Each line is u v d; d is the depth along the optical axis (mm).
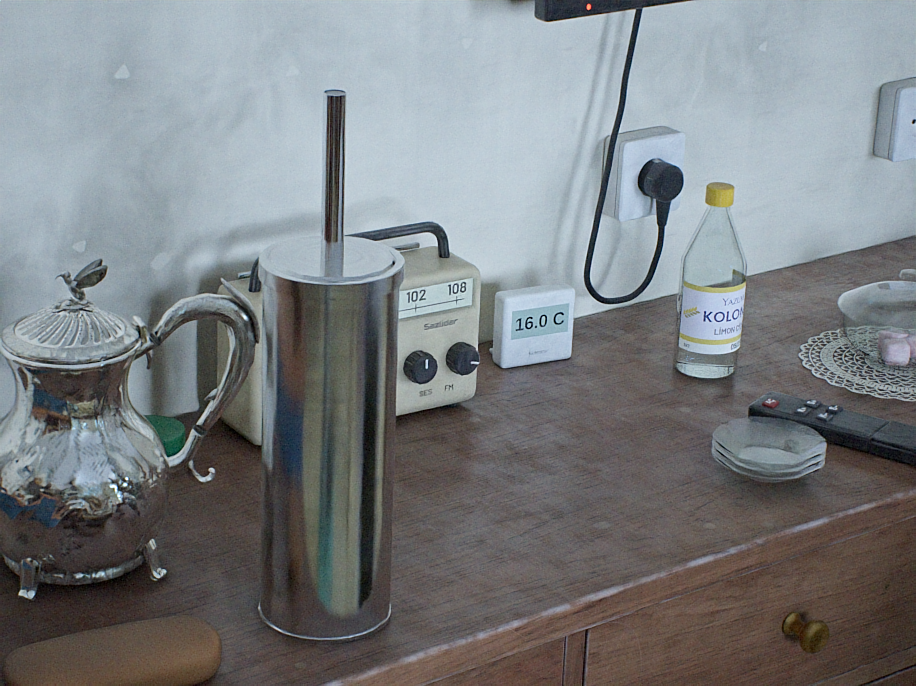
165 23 1958
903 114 2531
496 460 2031
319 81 2076
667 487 1993
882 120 2549
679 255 2439
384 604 1735
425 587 1802
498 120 2222
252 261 2096
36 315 1742
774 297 2448
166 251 2035
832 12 2458
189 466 1830
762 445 2085
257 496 1943
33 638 1705
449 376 2111
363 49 2095
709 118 2398
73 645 1617
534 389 2186
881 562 2046
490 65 2193
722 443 2085
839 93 2507
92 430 1737
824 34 2462
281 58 2043
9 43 1875
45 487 1723
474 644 1735
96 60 1929
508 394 2172
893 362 2255
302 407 1644
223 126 2029
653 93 2337
